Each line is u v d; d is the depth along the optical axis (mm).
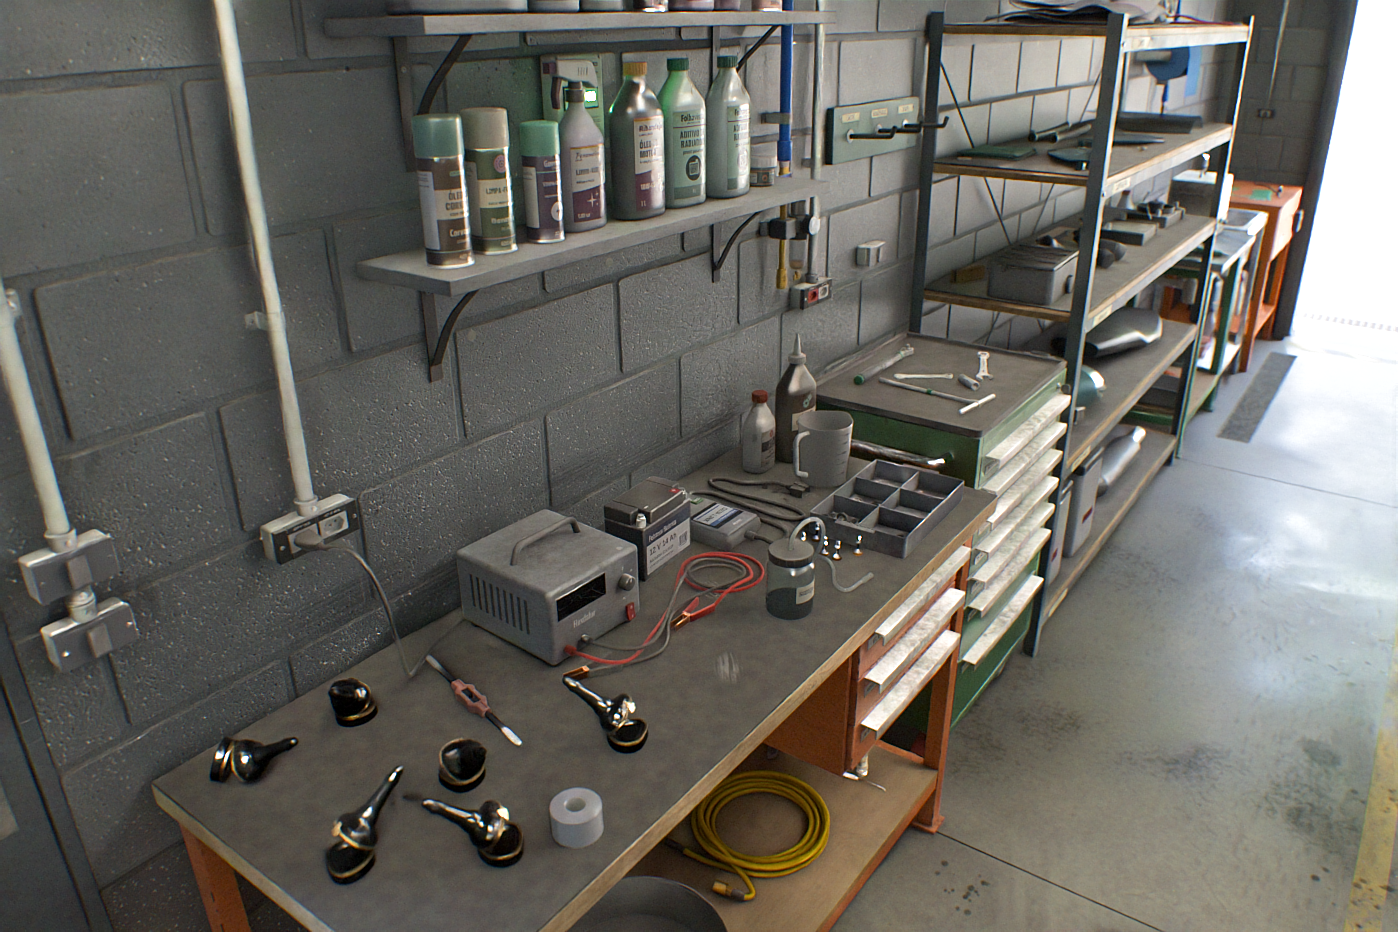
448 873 1197
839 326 2669
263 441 1377
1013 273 2803
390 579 1621
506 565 1588
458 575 1652
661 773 1356
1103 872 2336
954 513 2046
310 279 1377
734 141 1831
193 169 1214
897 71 2602
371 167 1414
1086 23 2550
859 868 2118
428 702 1499
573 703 1496
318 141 1338
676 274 2044
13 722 1198
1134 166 2795
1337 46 5432
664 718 1463
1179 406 4350
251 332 1324
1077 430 3124
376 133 1407
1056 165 2762
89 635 1189
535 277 1727
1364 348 5955
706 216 1741
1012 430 2423
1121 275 3111
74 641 1184
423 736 1428
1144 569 3611
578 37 1674
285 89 1282
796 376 2213
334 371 1445
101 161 1122
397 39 1392
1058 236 3122
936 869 2357
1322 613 3327
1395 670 3026
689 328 2124
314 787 1332
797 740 1971
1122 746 2741
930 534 1966
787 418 2233
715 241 2120
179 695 1360
